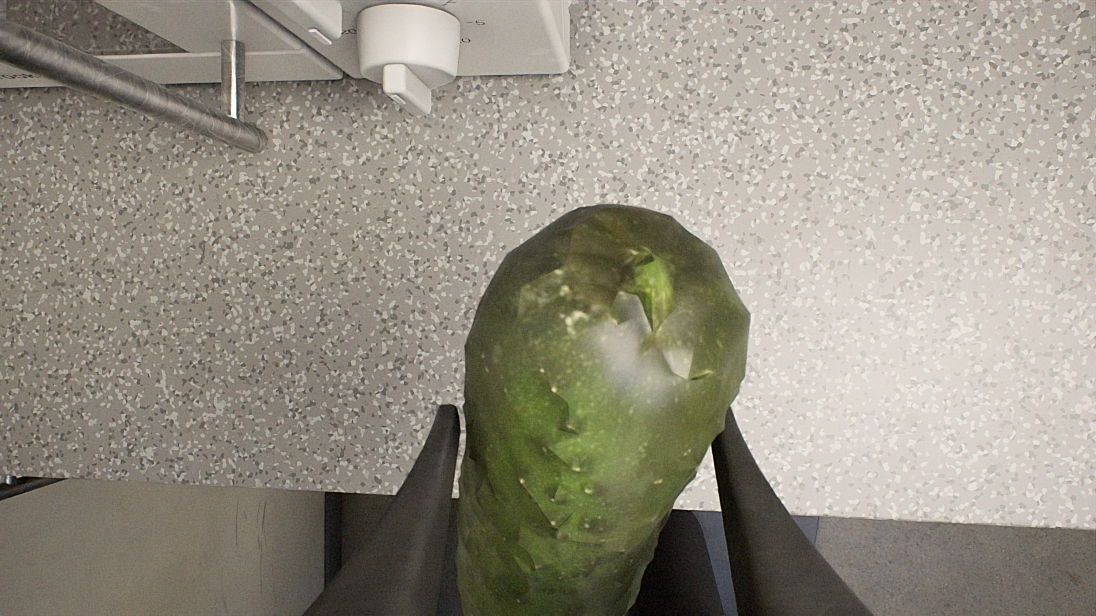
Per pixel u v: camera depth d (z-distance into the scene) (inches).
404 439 16.19
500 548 6.03
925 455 14.80
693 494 15.42
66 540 28.20
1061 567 47.57
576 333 4.16
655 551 41.32
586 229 4.50
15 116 17.18
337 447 16.40
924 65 14.59
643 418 4.32
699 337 4.35
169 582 34.48
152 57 14.18
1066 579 47.55
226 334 16.66
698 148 15.20
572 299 4.24
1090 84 14.22
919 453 14.81
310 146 16.28
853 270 14.88
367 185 16.13
